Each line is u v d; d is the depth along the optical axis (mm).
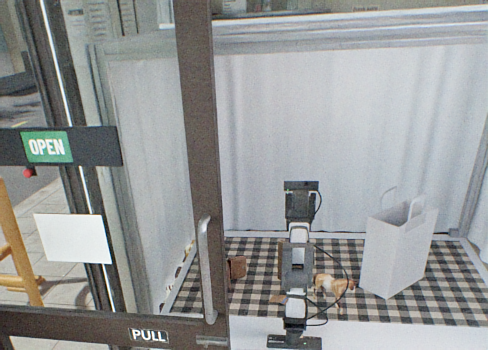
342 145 2152
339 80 1998
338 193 2284
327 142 2164
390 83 1977
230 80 2063
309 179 2276
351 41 1056
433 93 1965
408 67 1931
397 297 1848
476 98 1965
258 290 1951
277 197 2351
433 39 1022
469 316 1715
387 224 1695
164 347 1440
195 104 1002
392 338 1632
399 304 1806
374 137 2104
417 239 1811
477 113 1995
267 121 2141
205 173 1088
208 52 939
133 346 1464
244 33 1955
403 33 1024
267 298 1895
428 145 2090
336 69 1982
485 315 1715
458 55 1878
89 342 1494
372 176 2209
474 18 1757
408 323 1699
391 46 1042
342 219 2365
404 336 1638
